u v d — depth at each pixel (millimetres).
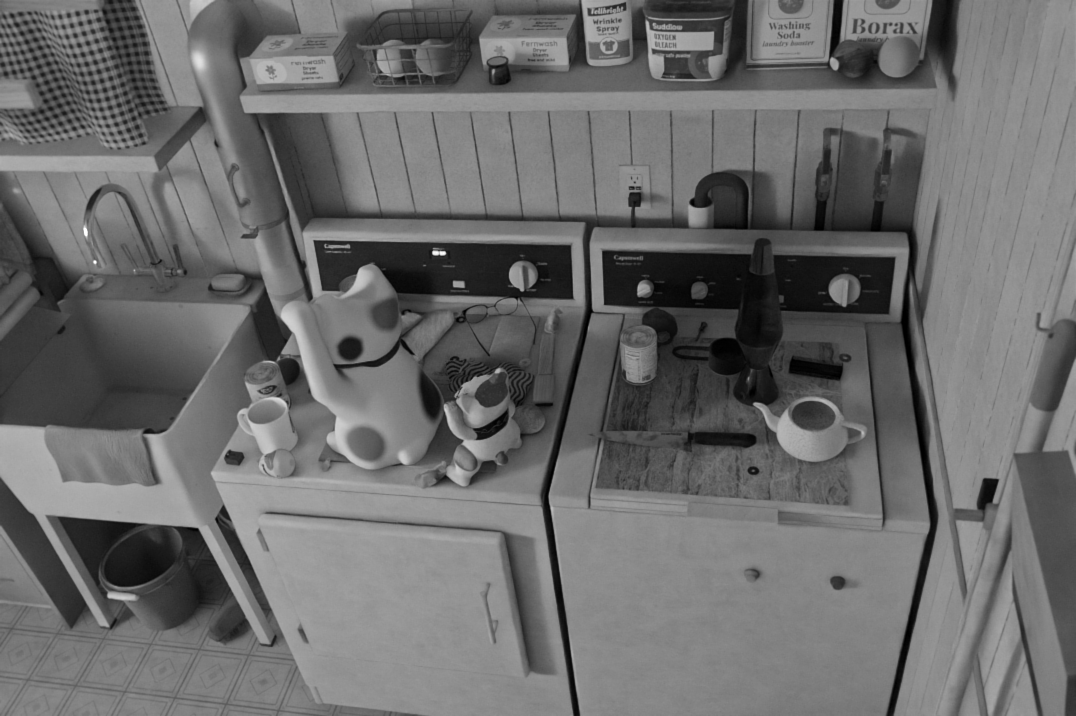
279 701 2641
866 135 2096
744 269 2189
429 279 2378
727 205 2264
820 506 1789
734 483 1848
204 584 2970
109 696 2704
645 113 2154
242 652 2771
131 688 2716
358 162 2368
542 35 1931
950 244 1772
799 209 2237
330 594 2177
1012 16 1401
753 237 2187
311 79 2001
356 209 2458
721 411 1997
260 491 2039
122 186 2544
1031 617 946
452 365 2178
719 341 2103
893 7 1778
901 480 1835
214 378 2393
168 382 2793
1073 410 1070
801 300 2198
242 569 3000
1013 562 1043
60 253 2736
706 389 2051
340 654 2333
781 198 2228
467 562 2012
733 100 1842
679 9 1799
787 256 2156
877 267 2128
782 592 1948
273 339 2802
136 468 2281
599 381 2126
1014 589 1059
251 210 2320
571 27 1960
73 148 2232
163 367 2761
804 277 2171
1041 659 907
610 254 2235
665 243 2204
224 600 2917
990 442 1425
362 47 1929
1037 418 963
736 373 2073
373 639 2264
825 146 2084
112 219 2622
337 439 1960
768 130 2128
